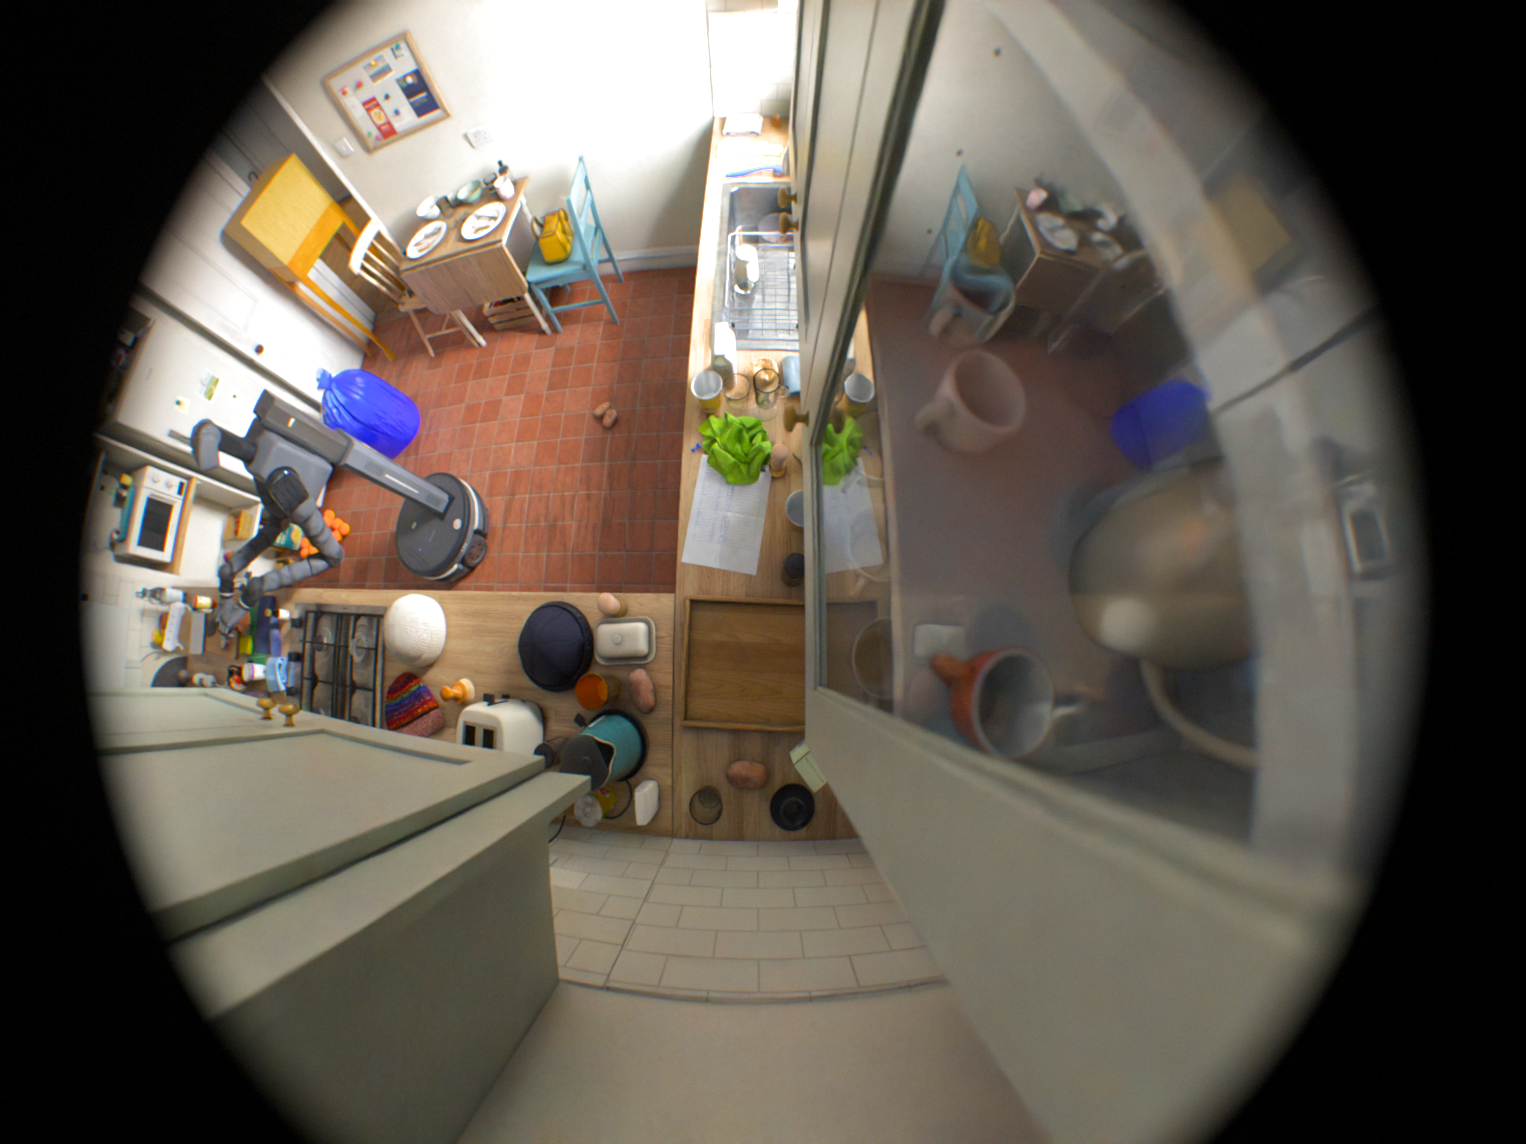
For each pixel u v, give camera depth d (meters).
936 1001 0.425
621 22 0.979
